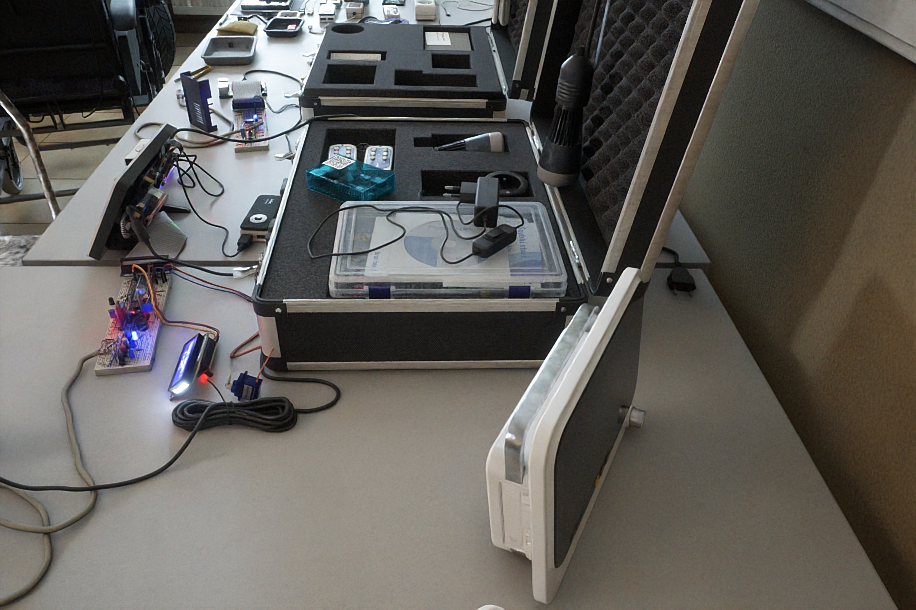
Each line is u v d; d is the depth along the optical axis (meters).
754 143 0.883
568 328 0.557
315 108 1.089
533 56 1.052
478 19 1.825
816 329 0.746
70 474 0.605
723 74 0.542
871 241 0.654
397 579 0.537
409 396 0.698
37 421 0.653
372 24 1.367
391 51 1.234
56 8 1.810
